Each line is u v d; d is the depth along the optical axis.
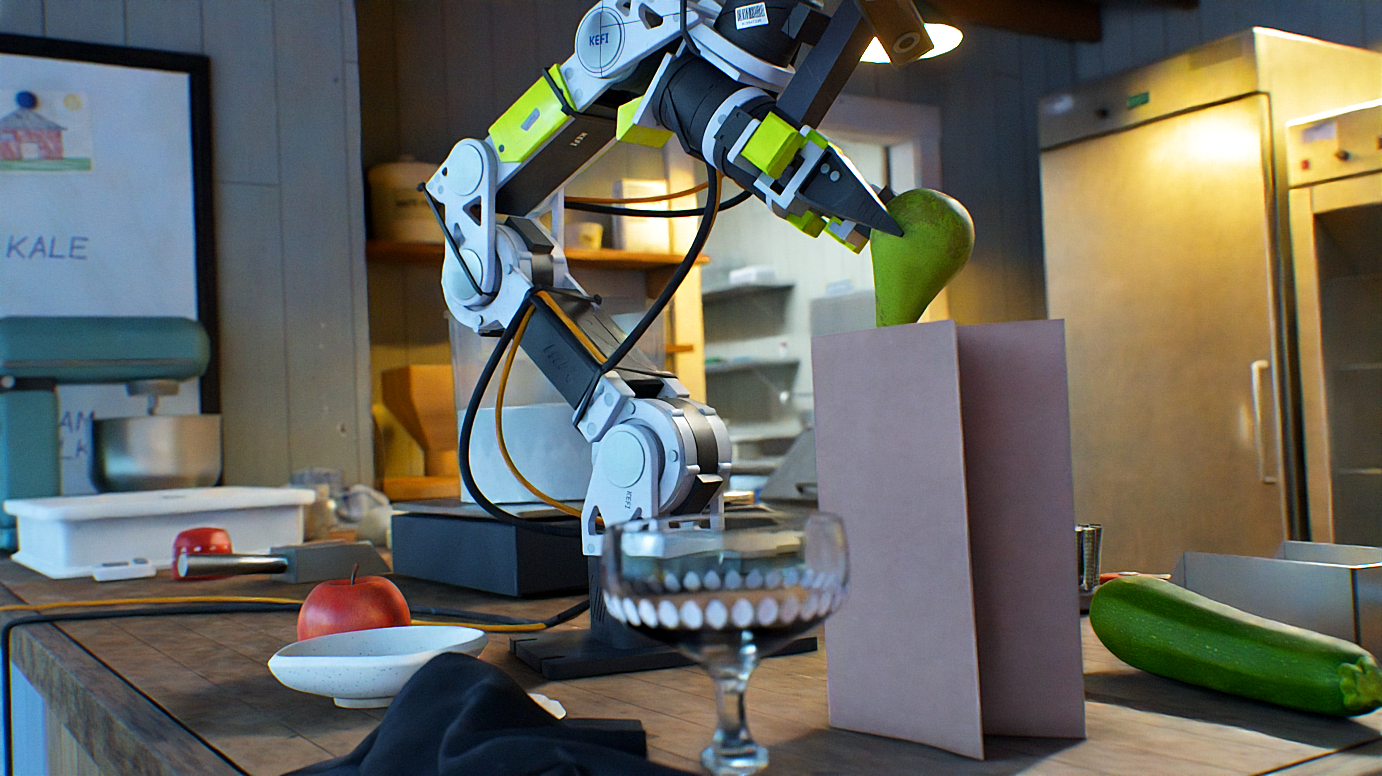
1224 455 3.439
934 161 4.443
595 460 0.867
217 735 0.675
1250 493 3.378
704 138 0.816
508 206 0.961
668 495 0.831
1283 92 3.391
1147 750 0.560
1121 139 3.695
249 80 2.592
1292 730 0.583
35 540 1.802
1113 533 3.747
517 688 0.574
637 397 0.882
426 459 3.198
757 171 0.761
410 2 3.456
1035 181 4.741
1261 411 3.346
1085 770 0.533
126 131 2.456
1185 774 0.521
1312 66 3.469
